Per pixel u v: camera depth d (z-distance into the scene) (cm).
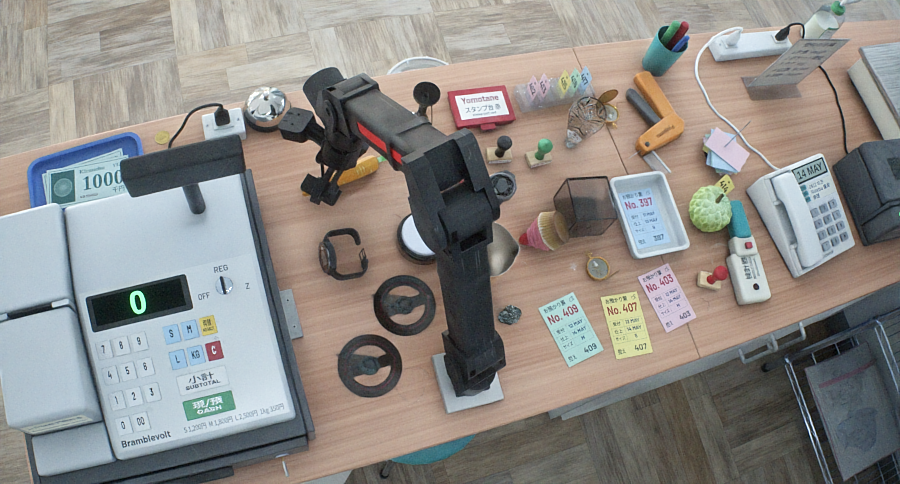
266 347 92.3
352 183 120.5
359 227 118.0
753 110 144.6
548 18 258.0
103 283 87.0
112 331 86.8
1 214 105.9
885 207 129.8
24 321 81.1
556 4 261.4
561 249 123.7
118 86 215.2
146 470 88.3
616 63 141.2
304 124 106.0
